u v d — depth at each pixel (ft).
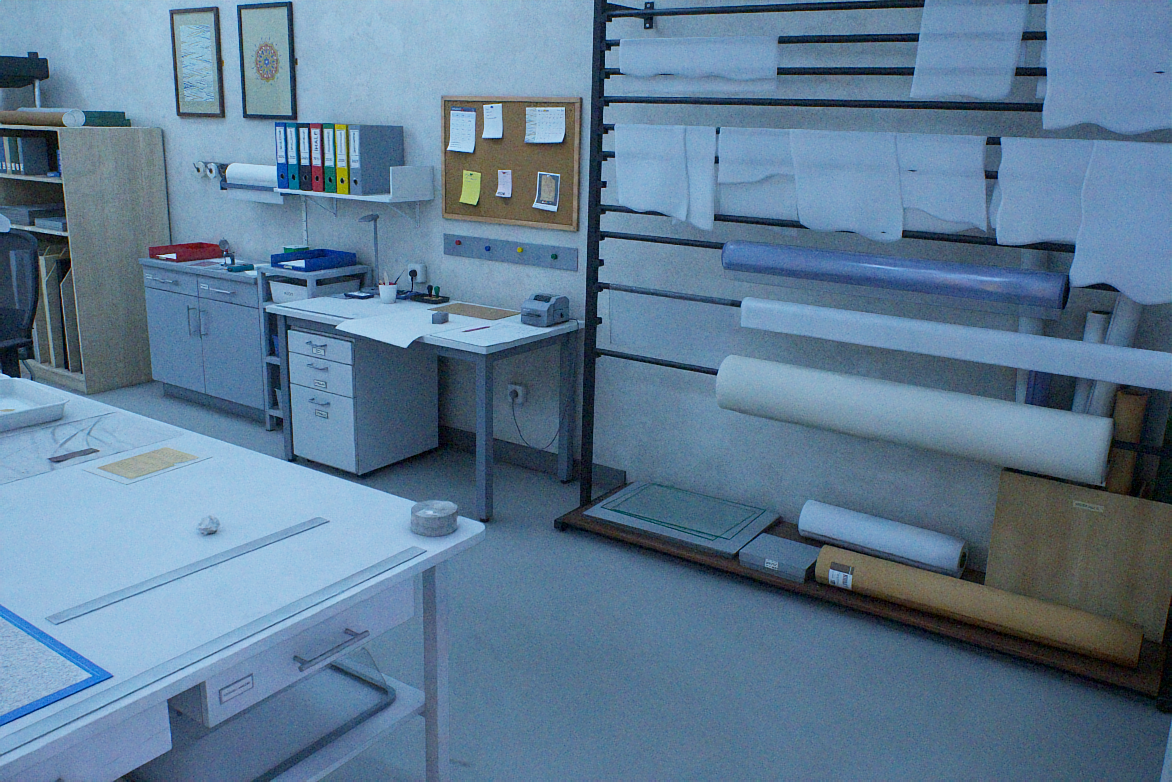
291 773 6.584
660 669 9.949
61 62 20.660
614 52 13.277
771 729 9.006
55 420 9.186
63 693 4.918
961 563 11.516
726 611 11.169
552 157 14.140
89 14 19.764
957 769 8.501
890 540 11.844
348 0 15.770
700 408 13.653
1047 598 10.810
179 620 5.681
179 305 17.790
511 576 11.876
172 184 19.339
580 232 14.176
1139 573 10.228
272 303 16.318
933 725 9.125
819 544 12.490
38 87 20.325
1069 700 9.577
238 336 17.000
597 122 12.250
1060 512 10.552
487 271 15.291
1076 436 9.665
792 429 12.936
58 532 6.800
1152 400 10.494
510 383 15.358
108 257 18.663
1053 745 8.864
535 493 14.519
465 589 11.516
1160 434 10.516
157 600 5.904
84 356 18.605
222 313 17.123
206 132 18.430
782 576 11.542
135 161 18.777
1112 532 10.297
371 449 14.885
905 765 8.539
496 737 8.780
